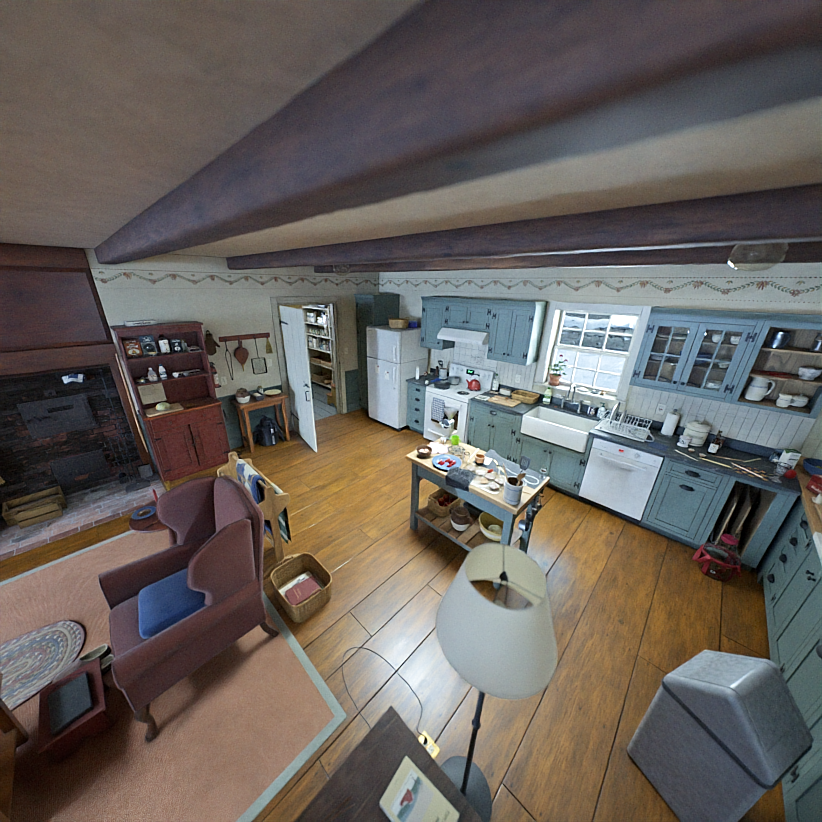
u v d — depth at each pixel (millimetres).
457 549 3026
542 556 2964
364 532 3214
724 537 2685
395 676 2037
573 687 1996
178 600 1867
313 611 2392
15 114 609
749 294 2769
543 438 3775
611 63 259
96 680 1797
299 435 5240
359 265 4178
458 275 4703
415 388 5101
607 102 281
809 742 1271
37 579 2645
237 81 498
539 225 1447
